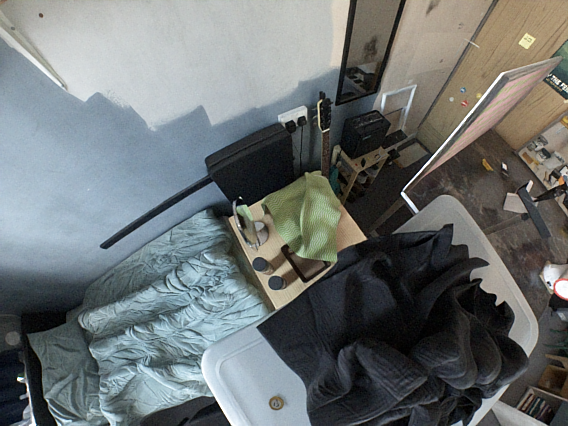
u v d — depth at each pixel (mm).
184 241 1079
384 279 279
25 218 418
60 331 759
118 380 720
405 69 940
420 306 220
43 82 245
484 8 666
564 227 733
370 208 1713
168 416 1060
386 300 250
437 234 264
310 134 1082
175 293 933
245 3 377
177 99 525
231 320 912
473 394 179
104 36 267
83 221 624
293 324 259
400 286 256
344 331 247
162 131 585
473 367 153
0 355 438
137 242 978
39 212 449
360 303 266
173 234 1058
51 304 832
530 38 600
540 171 1015
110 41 284
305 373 232
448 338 166
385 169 1870
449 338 166
